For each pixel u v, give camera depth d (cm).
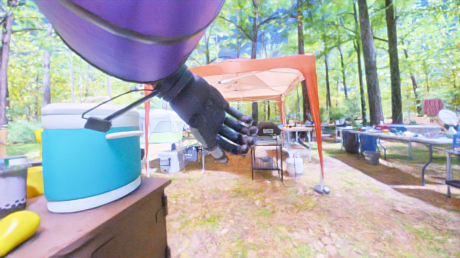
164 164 278.7
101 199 38.6
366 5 618.5
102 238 32.6
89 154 37.1
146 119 236.9
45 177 34.4
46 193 34.3
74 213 34.9
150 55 9.8
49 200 34.8
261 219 137.9
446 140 153.7
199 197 184.0
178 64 15.2
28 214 25.6
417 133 194.7
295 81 301.6
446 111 178.2
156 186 51.5
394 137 213.0
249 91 470.0
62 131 34.6
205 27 9.6
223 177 249.3
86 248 29.1
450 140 152.7
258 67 201.6
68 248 25.0
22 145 728.2
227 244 109.9
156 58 10.5
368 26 611.0
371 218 127.9
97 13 5.9
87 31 7.3
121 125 44.4
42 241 25.1
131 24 6.5
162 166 279.9
